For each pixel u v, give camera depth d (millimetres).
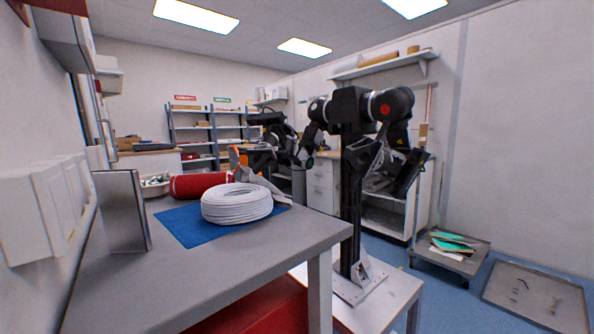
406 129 642
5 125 231
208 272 310
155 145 2110
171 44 4496
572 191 1464
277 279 521
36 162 282
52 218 199
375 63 2176
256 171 594
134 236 363
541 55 1477
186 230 445
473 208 1906
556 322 1167
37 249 197
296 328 483
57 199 214
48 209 197
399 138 662
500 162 1722
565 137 1452
